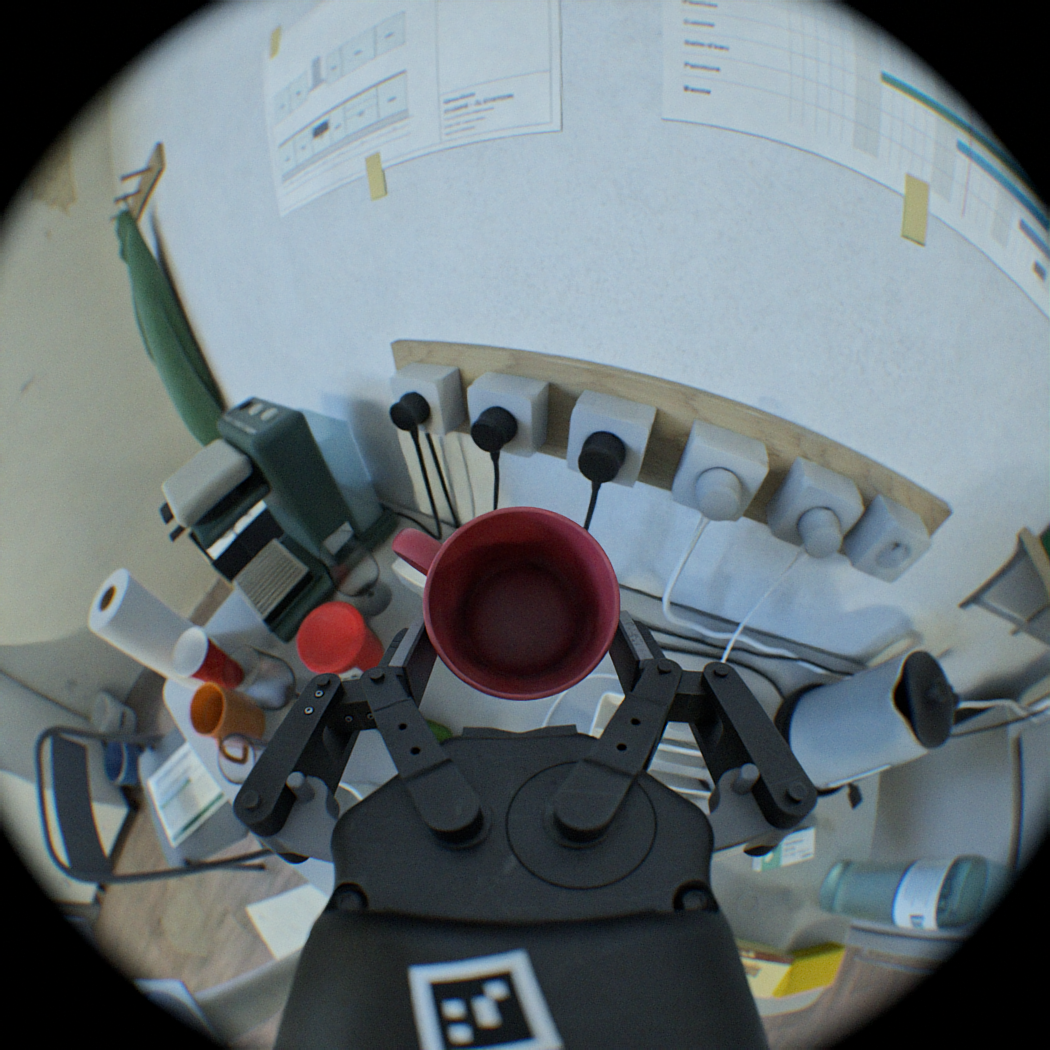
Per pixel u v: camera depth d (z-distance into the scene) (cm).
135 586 25.1
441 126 16.0
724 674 8.6
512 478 46.5
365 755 33.6
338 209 24.8
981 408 10.7
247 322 45.0
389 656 11.3
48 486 39.1
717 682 8.5
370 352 40.0
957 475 15.6
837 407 20.9
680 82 8.4
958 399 12.2
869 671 24.2
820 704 28.4
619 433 27.5
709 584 44.1
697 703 8.8
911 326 12.3
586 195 18.6
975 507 15.2
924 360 13.0
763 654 41.5
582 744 7.1
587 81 10.6
